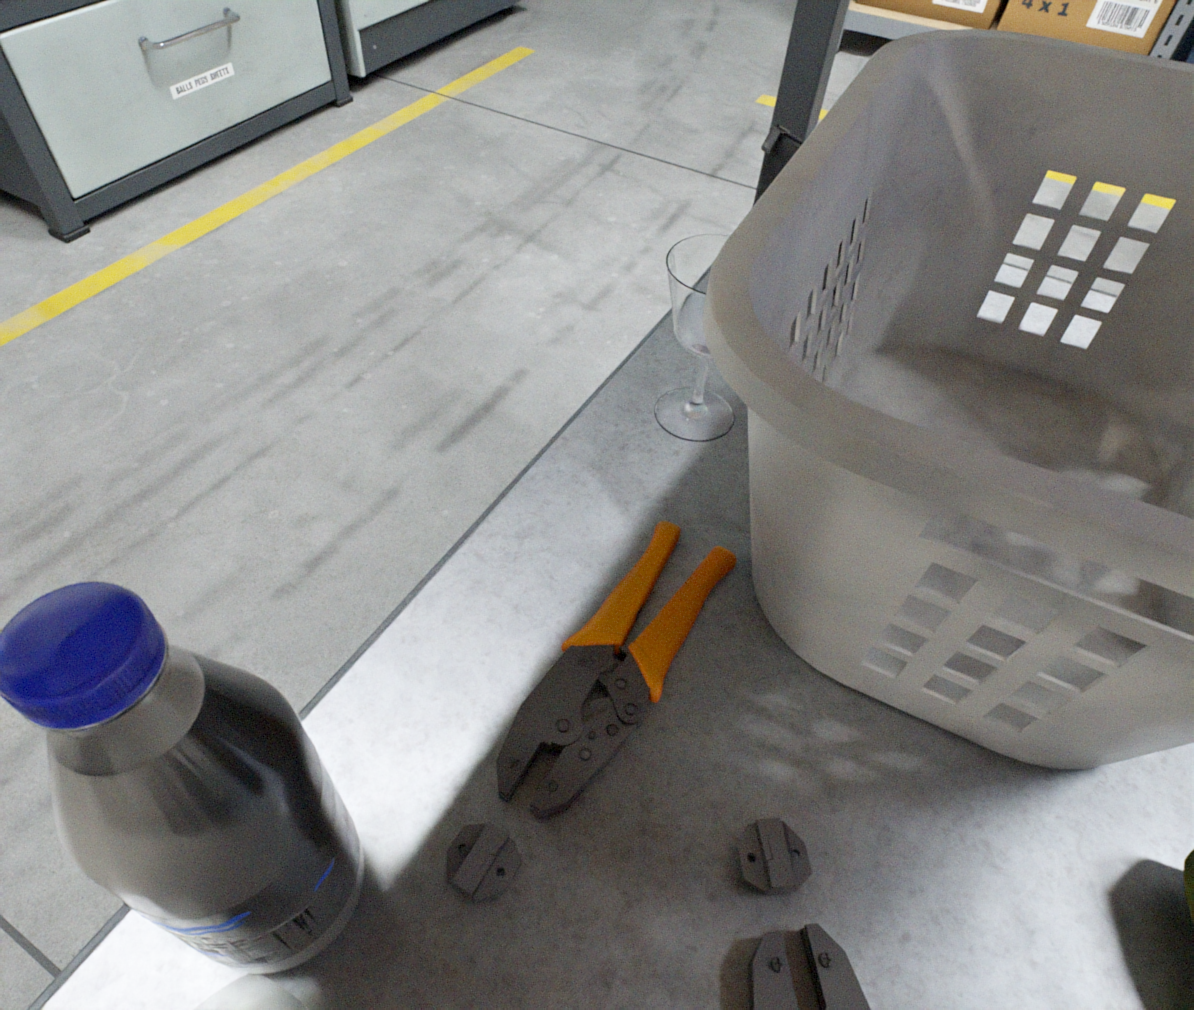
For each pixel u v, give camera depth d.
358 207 1.427
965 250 0.648
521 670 0.481
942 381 0.670
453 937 0.384
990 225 0.631
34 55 1.167
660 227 1.413
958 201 0.628
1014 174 0.605
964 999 0.373
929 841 0.421
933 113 0.586
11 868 0.677
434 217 1.412
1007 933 0.392
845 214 0.507
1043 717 0.398
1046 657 0.358
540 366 1.145
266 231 1.364
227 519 0.939
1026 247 0.628
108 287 1.241
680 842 0.417
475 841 0.405
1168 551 0.255
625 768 0.443
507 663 0.484
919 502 0.318
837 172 0.456
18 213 1.378
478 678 0.477
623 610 0.494
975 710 0.426
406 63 1.874
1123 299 0.617
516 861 0.399
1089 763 0.431
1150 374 0.626
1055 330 0.651
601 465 0.598
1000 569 0.326
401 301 1.241
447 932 0.385
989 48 0.565
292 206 1.422
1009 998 0.374
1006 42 0.562
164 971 0.371
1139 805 0.437
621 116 1.715
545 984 0.372
